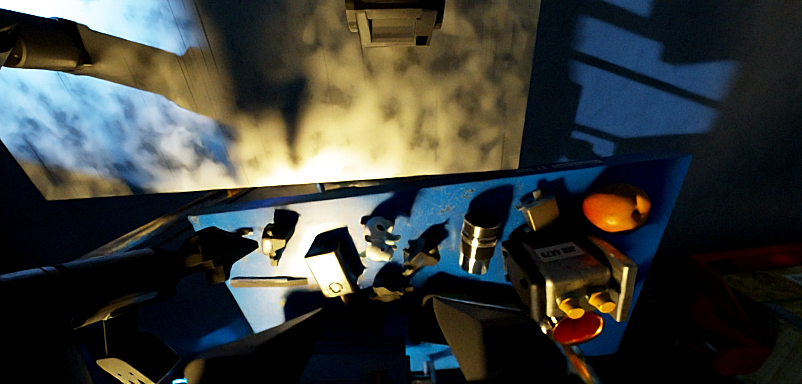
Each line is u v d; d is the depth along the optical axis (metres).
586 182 0.376
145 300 0.226
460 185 0.379
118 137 0.350
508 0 0.282
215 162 0.365
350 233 0.417
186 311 1.576
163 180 0.378
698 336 1.089
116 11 0.286
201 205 0.486
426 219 0.405
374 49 0.303
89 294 0.189
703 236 1.324
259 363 0.103
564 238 0.378
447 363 0.571
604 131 1.084
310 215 0.402
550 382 0.095
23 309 0.160
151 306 1.559
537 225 0.375
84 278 0.190
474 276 0.457
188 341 1.705
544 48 0.950
